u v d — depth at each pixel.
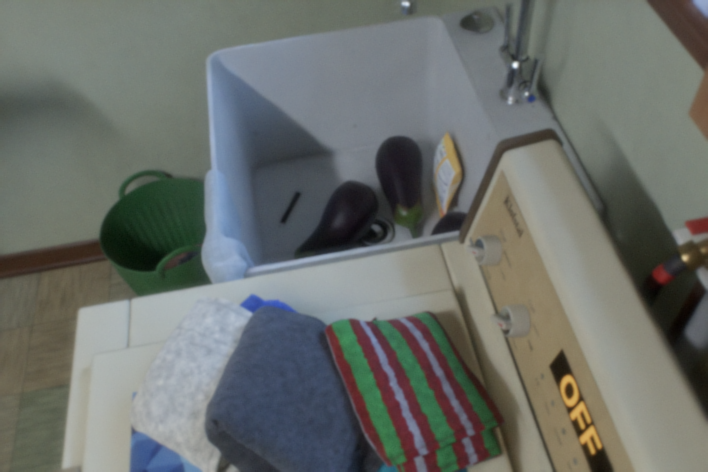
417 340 0.770
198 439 0.713
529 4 1.048
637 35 0.855
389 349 0.752
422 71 1.466
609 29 0.926
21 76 1.638
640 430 0.584
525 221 0.760
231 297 0.919
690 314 0.787
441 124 1.490
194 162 1.945
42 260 2.138
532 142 0.810
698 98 0.224
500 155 0.818
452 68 1.339
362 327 0.759
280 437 0.687
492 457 0.724
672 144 0.820
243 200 1.373
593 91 1.010
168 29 1.608
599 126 1.011
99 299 2.077
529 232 0.750
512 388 0.806
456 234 1.016
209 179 1.117
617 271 0.681
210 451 0.704
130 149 1.868
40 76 1.647
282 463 0.682
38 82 1.659
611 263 0.688
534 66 1.061
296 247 1.424
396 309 0.864
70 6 1.523
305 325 0.774
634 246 0.968
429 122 1.563
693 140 0.775
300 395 0.719
